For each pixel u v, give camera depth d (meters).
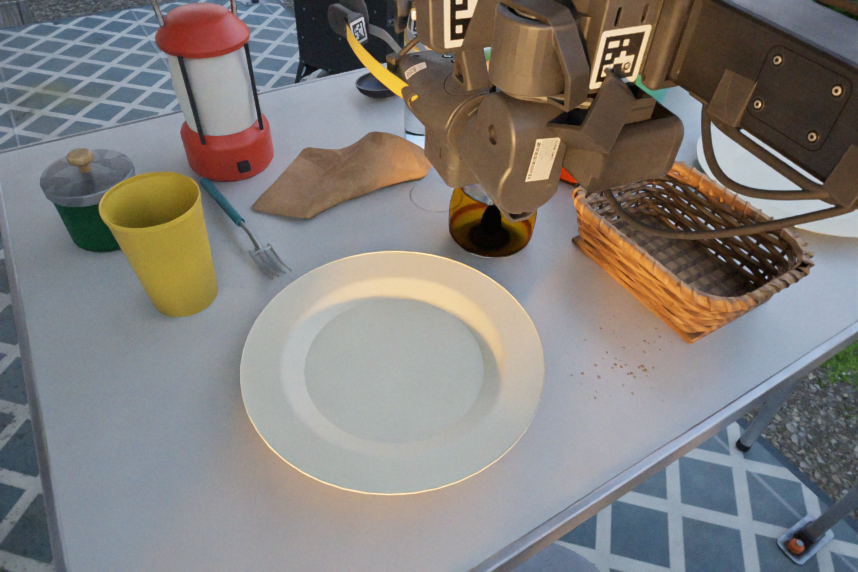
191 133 0.654
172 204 0.521
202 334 0.523
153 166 0.700
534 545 0.407
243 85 0.626
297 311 0.524
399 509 0.417
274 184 0.680
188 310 0.530
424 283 0.558
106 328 0.524
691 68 0.293
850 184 0.233
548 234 0.637
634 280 0.561
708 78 0.285
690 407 0.487
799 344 0.539
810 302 0.578
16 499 1.132
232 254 0.597
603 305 0.565
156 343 0.514
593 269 0.600
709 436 0.492
